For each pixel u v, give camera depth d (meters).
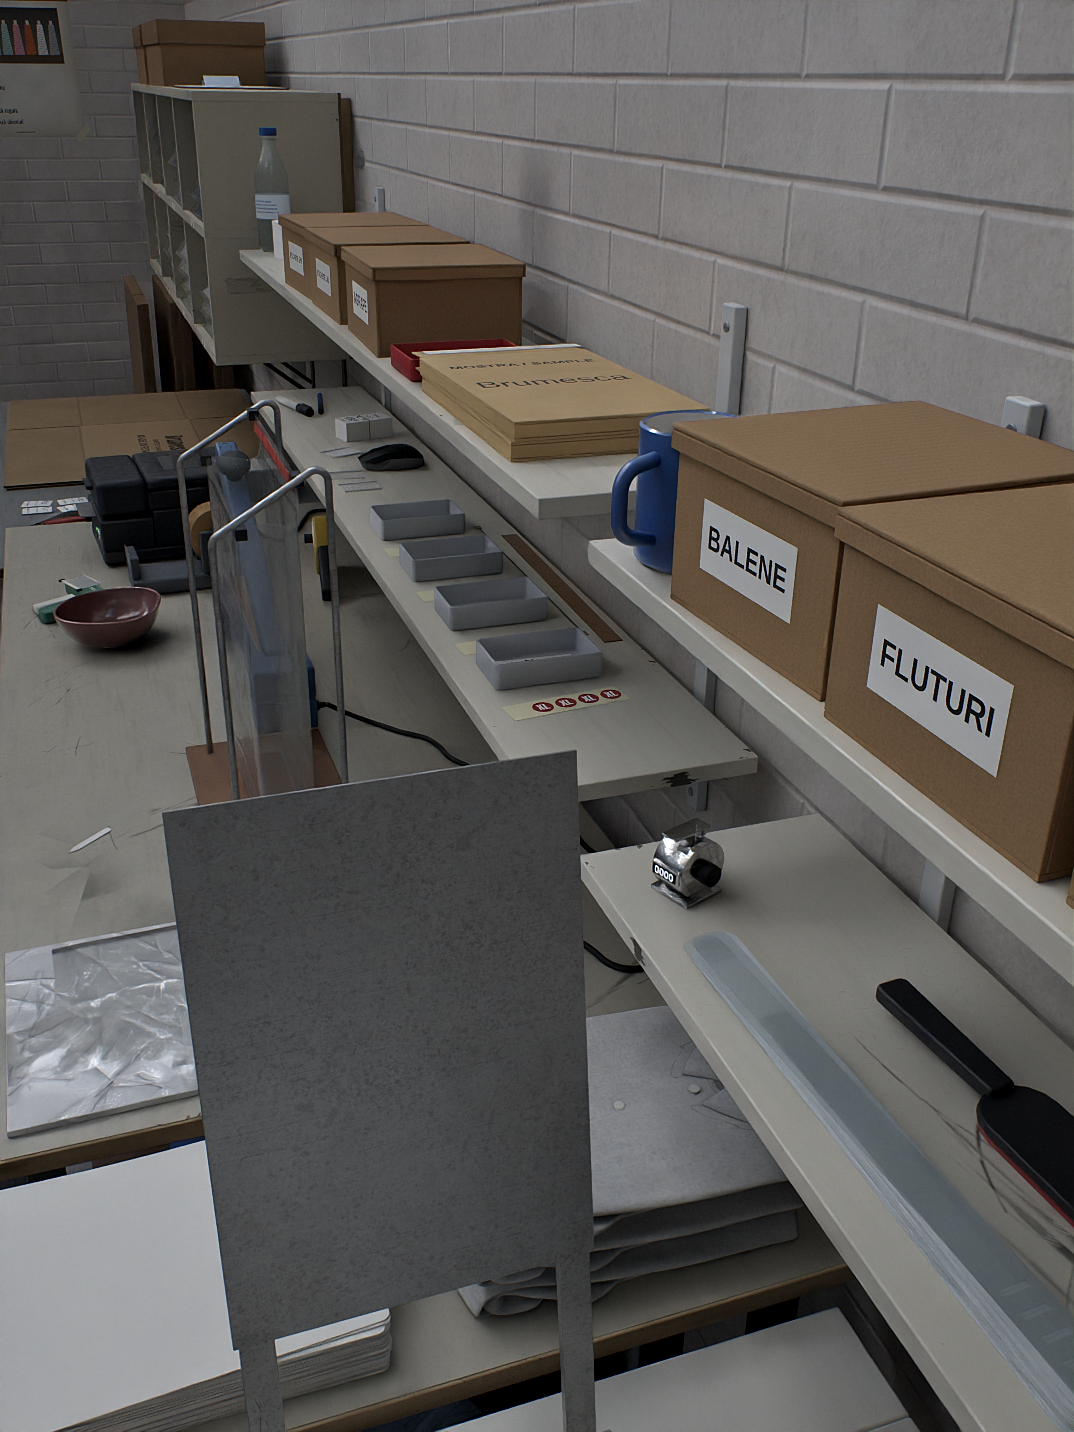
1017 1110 0.792
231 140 2.482
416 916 0.692
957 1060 0.825
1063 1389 0.619
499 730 1.274
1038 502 0.657
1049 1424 0.621
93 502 2.474
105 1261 0.952
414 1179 0.734
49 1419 0.840
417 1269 0.750
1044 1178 0.743
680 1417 0.893
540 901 0.715
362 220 1.994
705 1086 1.077
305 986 0.681
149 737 1.794
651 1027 1.133
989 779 0.570
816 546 0.688
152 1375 0.869
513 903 0.710
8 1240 0.967
